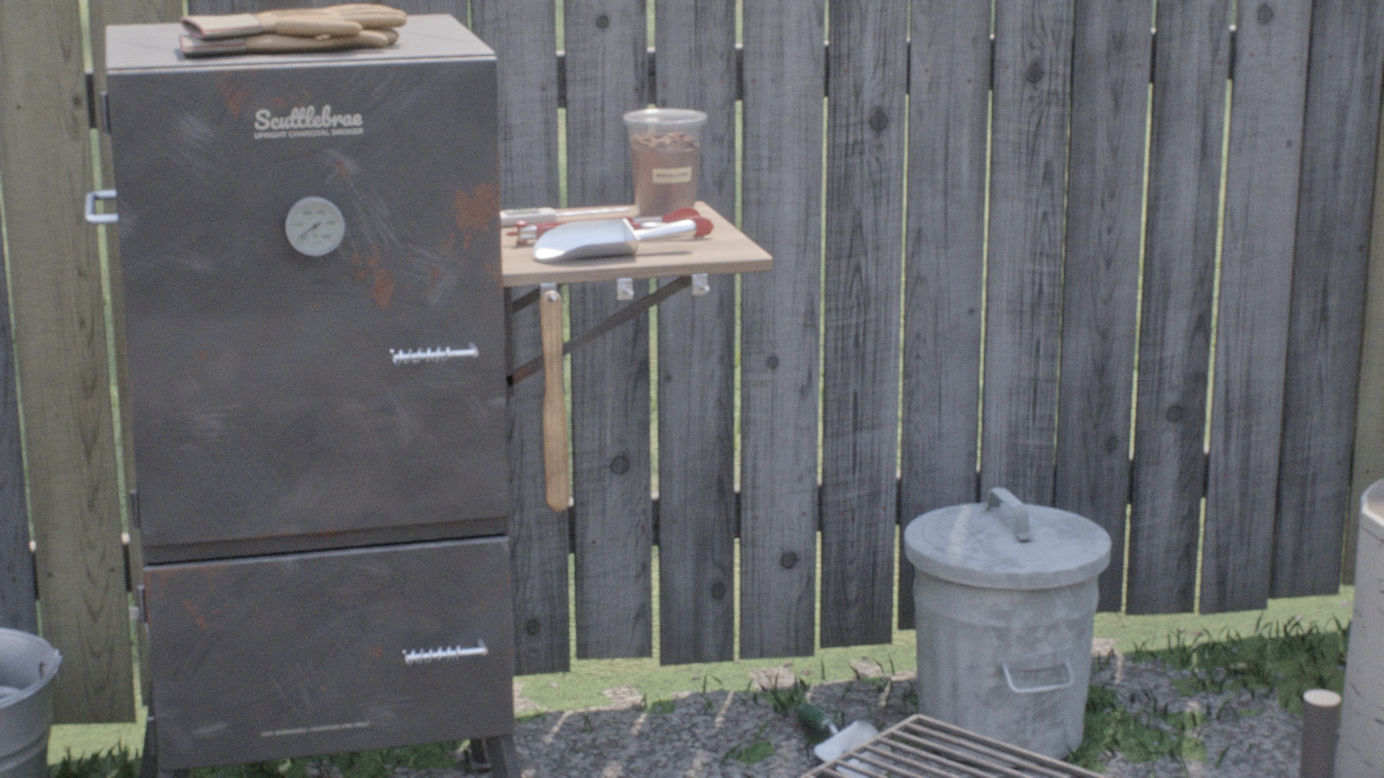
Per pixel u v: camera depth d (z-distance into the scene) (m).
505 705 3.067
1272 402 3.952
